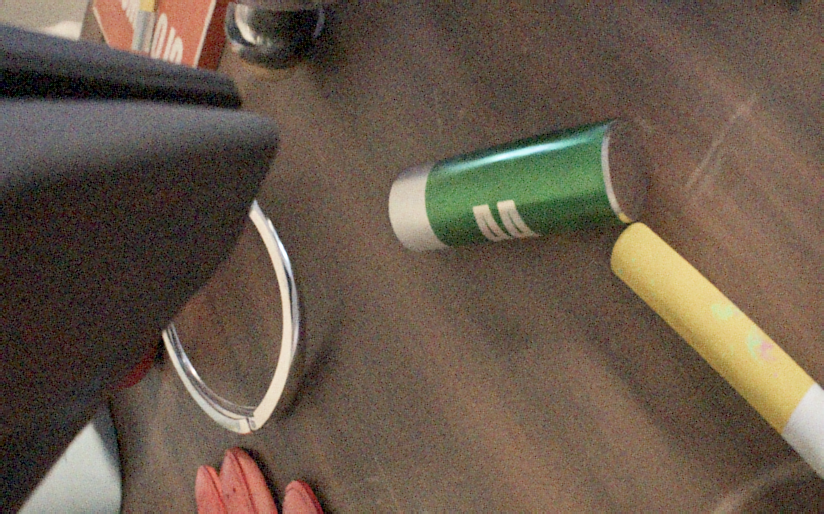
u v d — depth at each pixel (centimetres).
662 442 11.0
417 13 15.1
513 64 13.2
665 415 11.0
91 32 33.0
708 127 10.4
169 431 24.9
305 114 18.2
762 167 9.7
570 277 12.4
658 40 11.0
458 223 12.5
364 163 16.4
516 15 13.1
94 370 5.2
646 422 11.2
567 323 12.4
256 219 17.2
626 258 10.6
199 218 5.4
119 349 5.4
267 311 19.6
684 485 10.7
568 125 12.3
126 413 28.5
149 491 26.9
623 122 10.6
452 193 12.4
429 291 14.9
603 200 10.3
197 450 23.2
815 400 8.5
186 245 5.5
